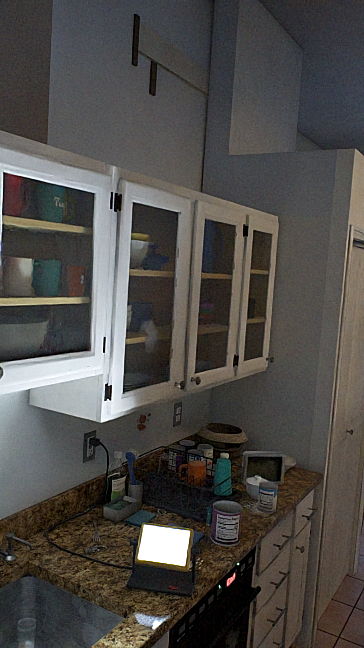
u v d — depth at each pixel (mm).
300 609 2695
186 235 1959
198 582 1676
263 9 3027
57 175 1394
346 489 3259
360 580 3459
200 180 2941
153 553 1631
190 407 2799
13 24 1626
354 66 3625
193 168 2867
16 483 1832
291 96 3498
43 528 1935
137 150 2446
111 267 1648
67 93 2048
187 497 2179
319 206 2632
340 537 3259
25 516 1854
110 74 2240
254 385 2855
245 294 2439
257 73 3048
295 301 2718
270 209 2758
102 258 1579
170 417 2640
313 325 2678
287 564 2430
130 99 2367
